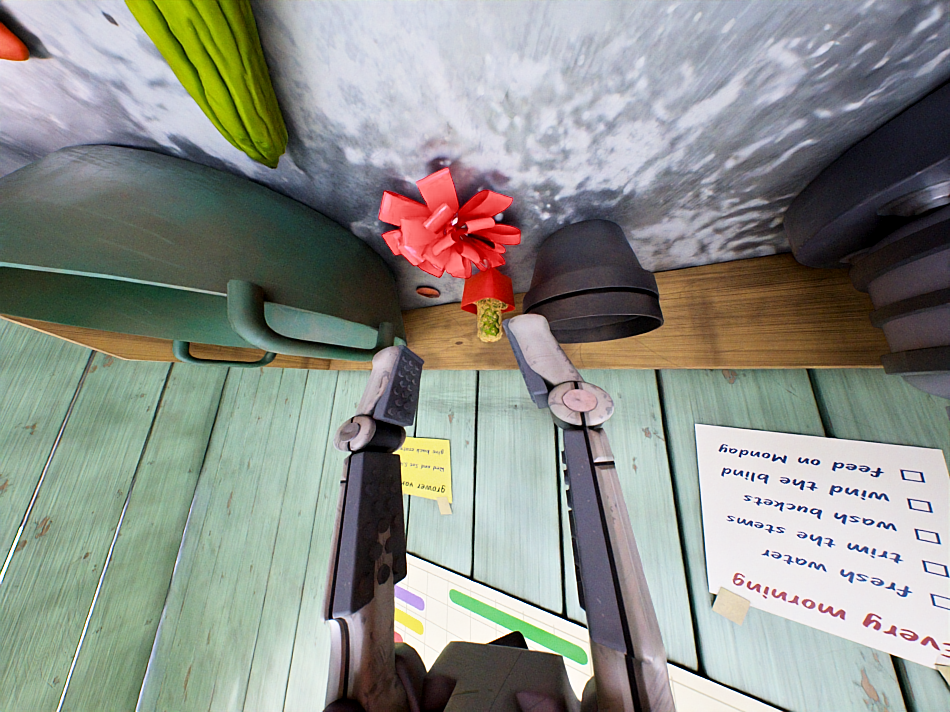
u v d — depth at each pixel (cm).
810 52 8.5
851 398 19.0
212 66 7.4
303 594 39.8
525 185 14.5
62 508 46.9
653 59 8.8
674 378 24.3
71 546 47.5
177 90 10.0
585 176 13.8
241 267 12.0
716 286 22.7
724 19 7.8
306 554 41.5
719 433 21.8
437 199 14.2
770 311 20.7
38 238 9.0
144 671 54.8
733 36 8.1
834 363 18.4
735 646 18.9
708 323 22.4
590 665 22.2
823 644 17.2
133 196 11.0
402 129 11.4
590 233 16.7
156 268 10.1
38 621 44.3
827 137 11.4
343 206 16.6
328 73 9.3
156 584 57.0
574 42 8.4
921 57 8.6
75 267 9.0
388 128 11.3
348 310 16.0
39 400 45.4
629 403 25.5
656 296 15.8
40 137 12.1
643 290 15.6
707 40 8.3
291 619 39.7
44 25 8.2
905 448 17.3
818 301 19.5
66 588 46.9
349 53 8.8
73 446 48.3
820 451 19.0
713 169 13.2
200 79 8.0
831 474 18.5
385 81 9.6
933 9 7.5
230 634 45.5
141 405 56.3
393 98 10.1
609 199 15.5
